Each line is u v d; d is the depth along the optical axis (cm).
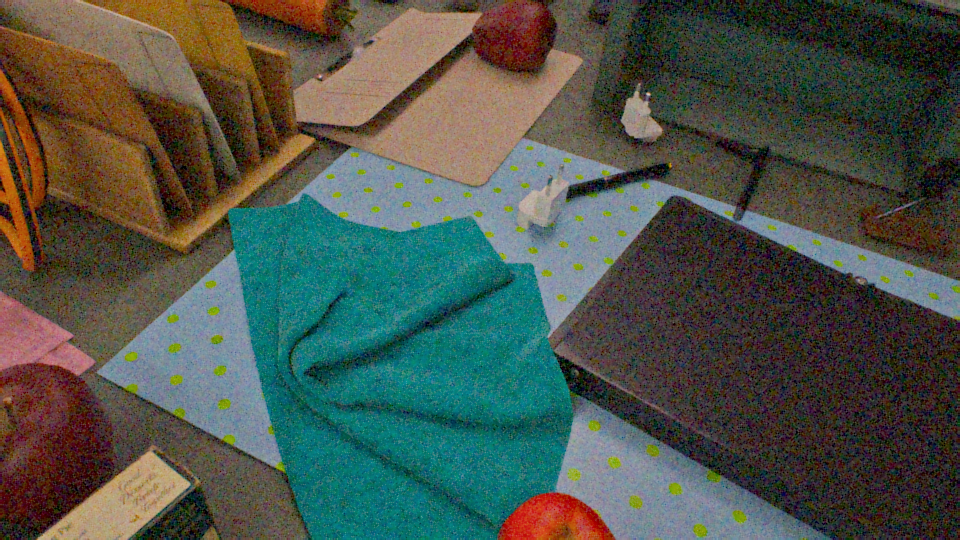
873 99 71.3
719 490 40.9
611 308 48.1
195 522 30.5
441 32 79.9
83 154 50.1
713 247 55.3
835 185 66.0
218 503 38.2
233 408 42.5
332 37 80.6
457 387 44.0
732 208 61.6
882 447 41.2
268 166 59.7
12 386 32.4
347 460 40.3
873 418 43.0
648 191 62.5
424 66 71.9
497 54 75.0
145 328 46.9
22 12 51.5
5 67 44.3
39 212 54.6
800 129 72.1
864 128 73.4
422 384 43.2
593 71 79.2
